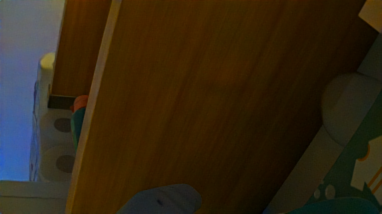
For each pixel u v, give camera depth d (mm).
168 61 326
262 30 331
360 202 176
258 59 350
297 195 466
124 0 281
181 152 401
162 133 377
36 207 567
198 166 422
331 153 422
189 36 316
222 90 362
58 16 1274
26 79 1390
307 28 342
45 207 573
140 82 332
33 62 1355
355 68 393
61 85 708
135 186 416
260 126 408
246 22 322
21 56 1326
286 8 323
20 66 1349
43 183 604
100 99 332
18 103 1444
